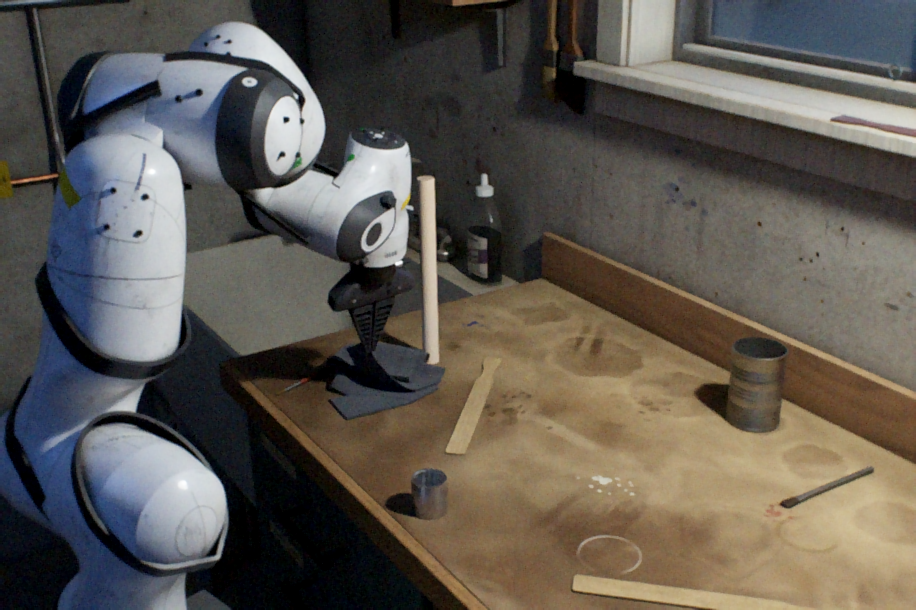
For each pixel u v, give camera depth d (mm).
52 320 877
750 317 1632
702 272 1698
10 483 940
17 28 2364
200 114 902
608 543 1266
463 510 1334
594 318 1868
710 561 1232
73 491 884
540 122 1969
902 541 1263
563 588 1191
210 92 905
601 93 1786
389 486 1387
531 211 2056
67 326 865
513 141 2055
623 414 1552
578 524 1303
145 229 865
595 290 1912
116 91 922
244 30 1013
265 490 1769
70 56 2440
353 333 1827
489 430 1515
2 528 2718
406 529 1299
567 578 1207
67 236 860
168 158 890
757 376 1466
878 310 1432
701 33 1755
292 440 1517
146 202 863
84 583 914
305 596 1716
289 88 946
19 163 2456
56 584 2674
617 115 1765
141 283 872
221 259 2367
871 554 1241
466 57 2127
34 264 2547
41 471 914
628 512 1324
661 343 1769
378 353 1697
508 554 1250
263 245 2411
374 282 1464
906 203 1360
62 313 867
